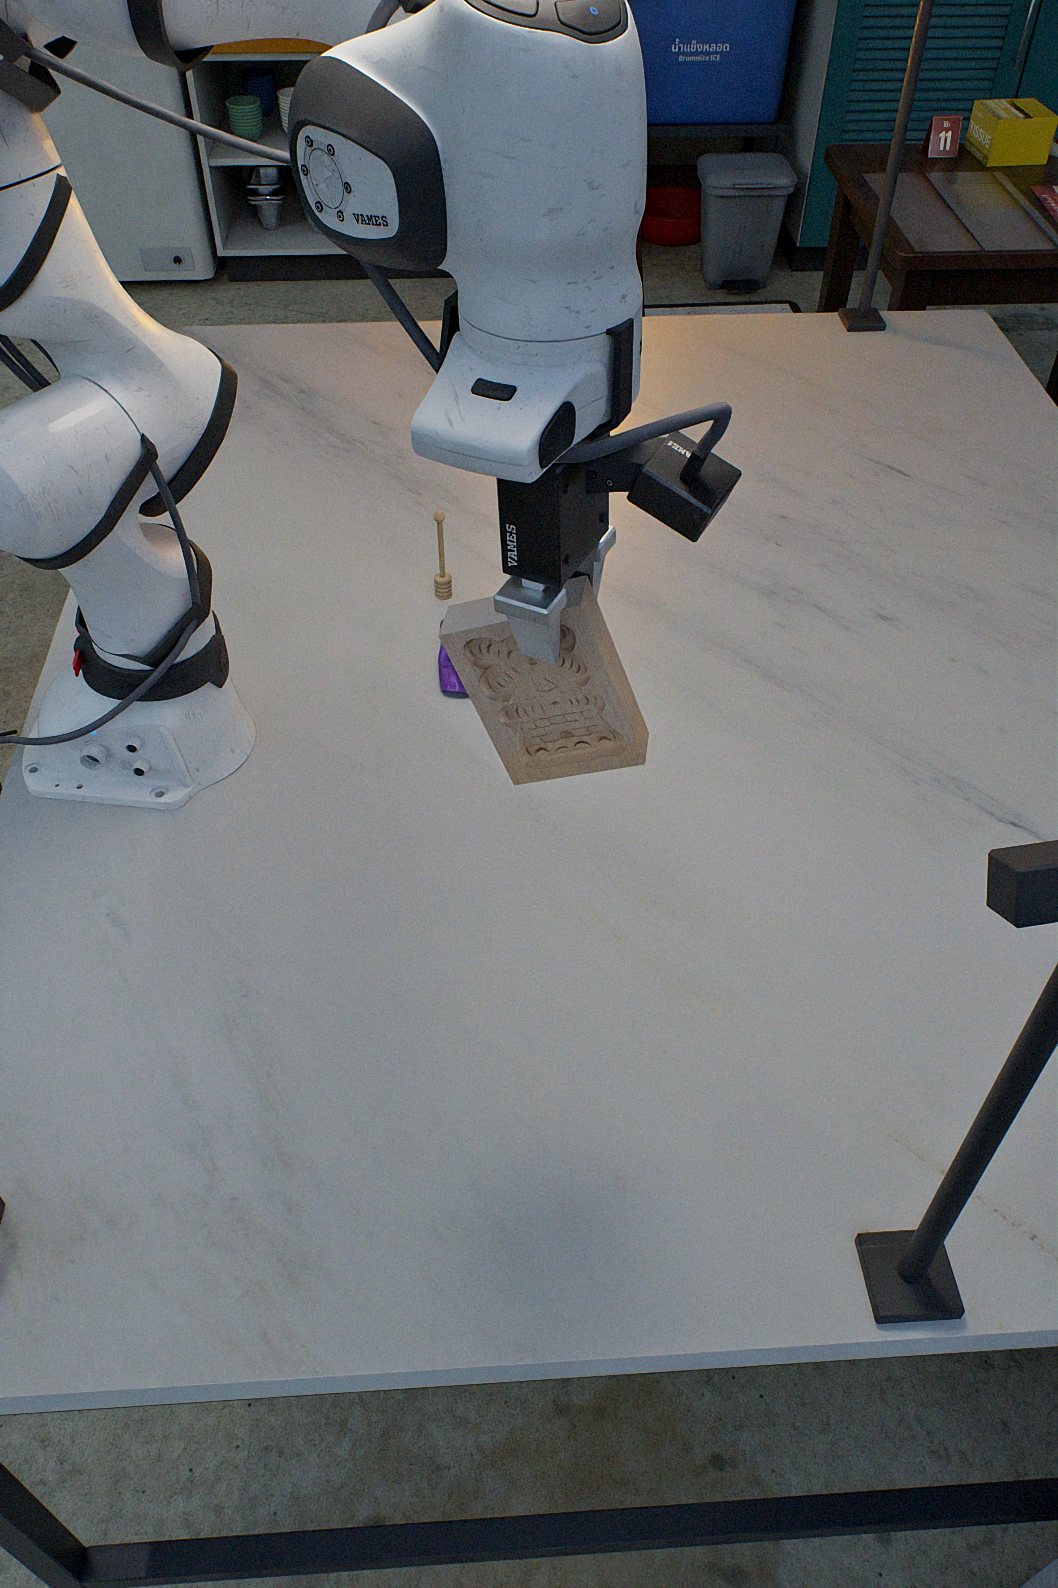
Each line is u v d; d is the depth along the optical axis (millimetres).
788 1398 1504
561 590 666
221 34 662
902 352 1828
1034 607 1388
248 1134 920
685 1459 1455
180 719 1120
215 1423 1479
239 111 3488
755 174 3498
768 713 1258
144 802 1153
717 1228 871
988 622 1368
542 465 553
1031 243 2139
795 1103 942
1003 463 1607
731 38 3468
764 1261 855
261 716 1249
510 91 479
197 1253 856
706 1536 1210
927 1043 981
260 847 1123
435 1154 910
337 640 1337
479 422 548
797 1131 925
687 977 1024
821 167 3571
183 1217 874
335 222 567
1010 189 2320
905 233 2166
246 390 1732
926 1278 835
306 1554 1196
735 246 3644
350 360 1798
